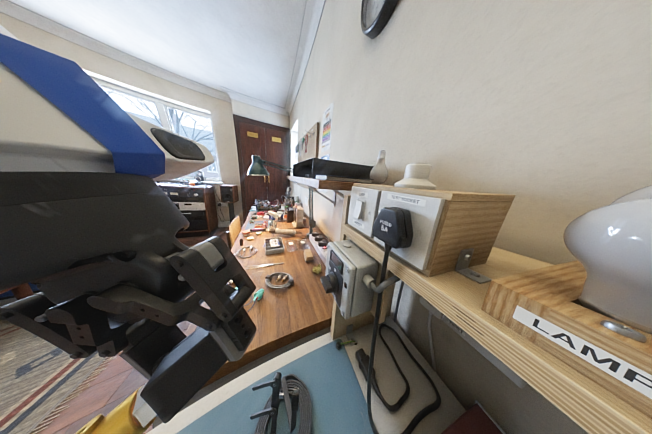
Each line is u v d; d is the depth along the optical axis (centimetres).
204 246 10.5
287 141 293.8
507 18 31.9
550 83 27.2
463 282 17.1
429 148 41.7
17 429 87.6
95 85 10.7
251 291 12.4
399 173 50.7
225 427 30.3
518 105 29.3
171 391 11.8
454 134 36.7
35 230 8.6
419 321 46.0
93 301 10.3
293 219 142.1
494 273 19.8
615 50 24.3
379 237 20.0
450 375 40.3
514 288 12.5
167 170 15.1
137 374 96.9
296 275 67.8
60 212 9.0
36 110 9.1
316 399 33.0
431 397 35.9
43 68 9.7
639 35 23.6
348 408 32.4
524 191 28.2
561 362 11.1
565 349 11.0
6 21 203.3
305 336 46.6
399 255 20.0
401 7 52.3
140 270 10.4
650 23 23.3
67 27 205.7
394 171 52.7
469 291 15.8
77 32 207.5
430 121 41.7
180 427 30.9
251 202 295.2
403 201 19.1
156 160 12.0
